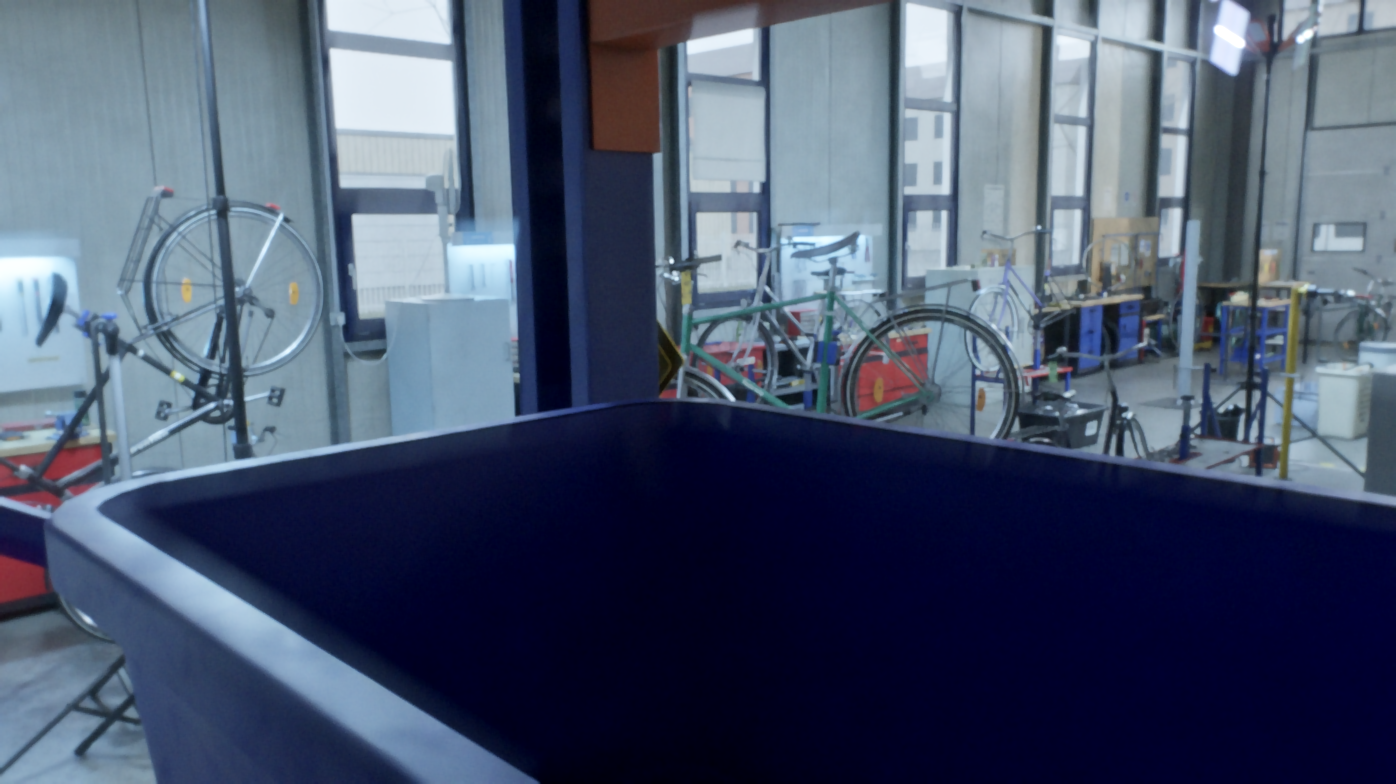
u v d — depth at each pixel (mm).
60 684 4502
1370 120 14943
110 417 6140
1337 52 15131
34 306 5684
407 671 588
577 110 734
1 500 561
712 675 697
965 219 11949
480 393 6964
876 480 601
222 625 316
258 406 6712
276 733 275
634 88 756
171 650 331
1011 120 12392
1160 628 488
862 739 612
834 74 10169
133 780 3699
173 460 6398
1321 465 7999
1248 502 460
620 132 751
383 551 578
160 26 6117
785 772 655
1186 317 10484
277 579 539
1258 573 458
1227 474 477
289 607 543
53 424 5691
